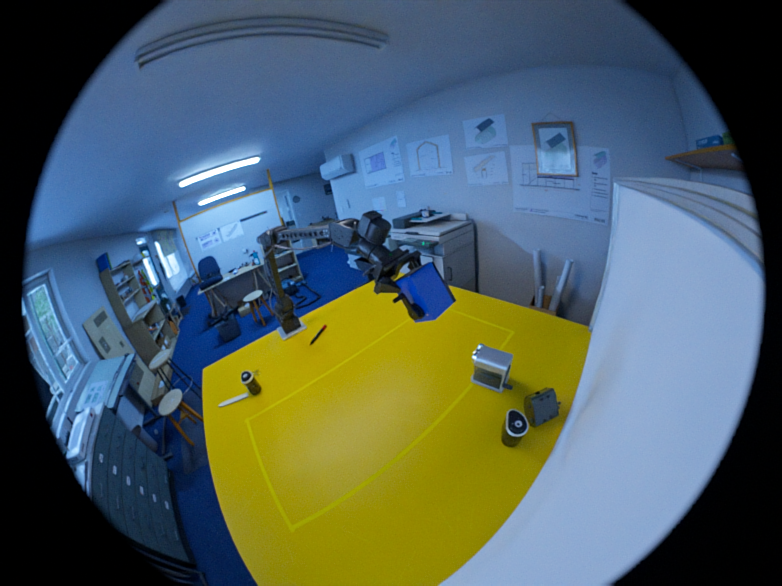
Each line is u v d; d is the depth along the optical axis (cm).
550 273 168.4
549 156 125.2
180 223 266.5
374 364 81.6
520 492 31.1
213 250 323.3
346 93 140.1
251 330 284.5
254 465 44.6
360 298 132.5
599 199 110.5
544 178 138.0
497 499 31.5
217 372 85.0
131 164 72.0
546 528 9.8
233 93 80.5
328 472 44.5
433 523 29.7
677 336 6.8
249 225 360.0
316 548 24.0
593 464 11.8
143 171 96.6
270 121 151.2
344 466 46.2
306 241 674.2
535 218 159.7
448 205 222.1
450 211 223.7
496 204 181.8
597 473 9.7
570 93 84.3
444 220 209.8
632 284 23.8
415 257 56.1
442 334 90.6
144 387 146.9
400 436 53.3
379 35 64.1
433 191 227.7
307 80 101.8
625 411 11.6
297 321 109.2
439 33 65.8
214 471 39.3
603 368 28.9
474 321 94.1
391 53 87.5
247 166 277.6
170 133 78.7
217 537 44.1
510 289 208.1
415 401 63.6
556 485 17.8
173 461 89.0
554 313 152.9
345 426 58.3
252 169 309.8
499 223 188.2
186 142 106.6
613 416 14.1
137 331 176.0
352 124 234.5
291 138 224.6
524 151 139.1
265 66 68.3
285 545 23.2
